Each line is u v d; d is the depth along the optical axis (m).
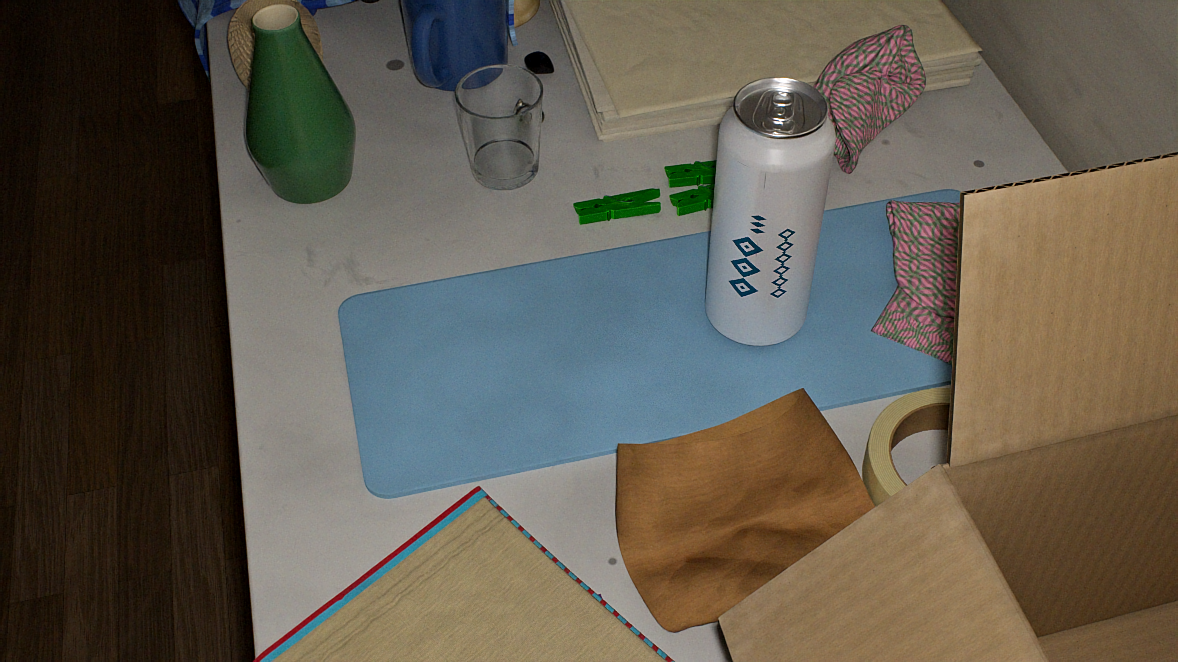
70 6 2.401
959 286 0.492
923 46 0.989
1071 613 0.676
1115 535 0.622
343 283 0.876
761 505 0.733
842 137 0.905
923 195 0.923
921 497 0.527
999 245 0.487
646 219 0.915
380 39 1.063
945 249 0.872
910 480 0.762
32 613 1.544
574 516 0.748
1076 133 0.960
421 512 0.751
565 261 0.882
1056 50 0.965
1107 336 0.520
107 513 1.640
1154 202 0.494
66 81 2.247
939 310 0.838
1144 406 0.544
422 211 0.923
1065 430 0.539
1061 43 0.957
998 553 0.603
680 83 0.960
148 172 2.082
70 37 2.335
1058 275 0.500
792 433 0.717
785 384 0.807
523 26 1.073
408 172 0.951
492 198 0.931
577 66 1.012
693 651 0.689
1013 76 1.035
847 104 0.917
